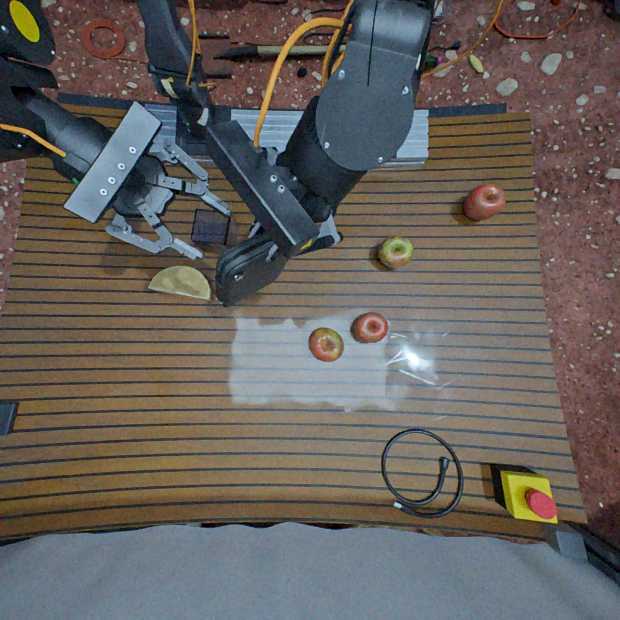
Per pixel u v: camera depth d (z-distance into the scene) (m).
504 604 0.507
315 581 0.514
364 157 0.204
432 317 0.725
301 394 0.695
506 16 1.759
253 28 1.759
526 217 0.766
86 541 0.633
